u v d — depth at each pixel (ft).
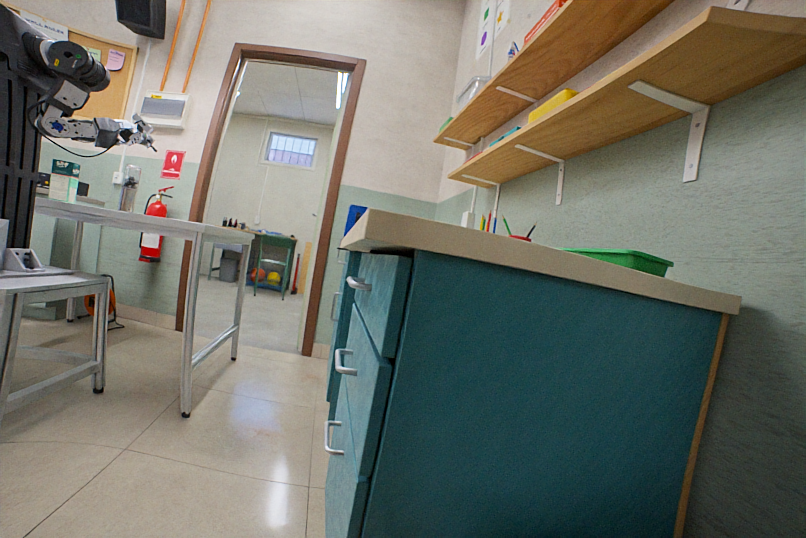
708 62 1.418
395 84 7.498
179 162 6.925
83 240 6.145
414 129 7.631
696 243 1.668
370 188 7.588
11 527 2.062
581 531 1.375
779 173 1.389
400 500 1.218
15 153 2.818
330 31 7.186
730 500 1.372
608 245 2.460
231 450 3.428
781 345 1.290
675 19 1.991
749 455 1.332
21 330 4.950
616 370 1.322
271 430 4.124
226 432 3.774
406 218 1.108
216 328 8.180
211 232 3.930
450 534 1.265
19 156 2.848
